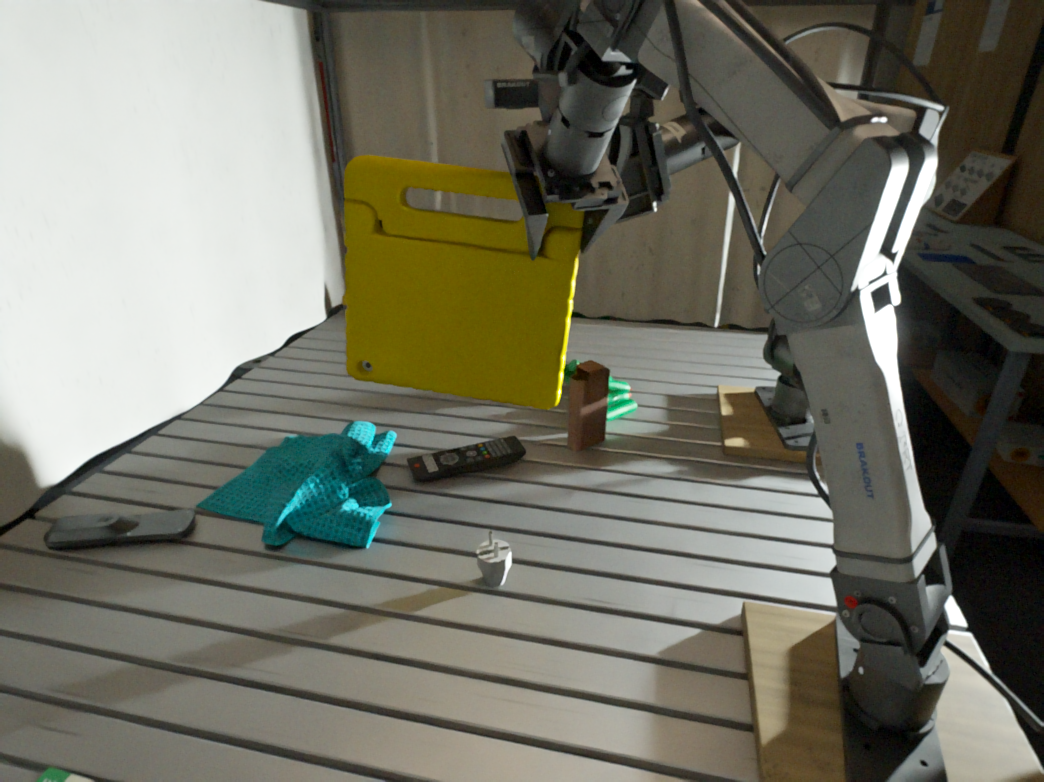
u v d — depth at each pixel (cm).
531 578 69.9
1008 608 182.7
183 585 68.6
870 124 40.3
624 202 62.8
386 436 95.3
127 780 49.5
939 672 48.9
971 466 174.2
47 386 83.5
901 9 418.2
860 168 37.9
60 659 59.8
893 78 435.7
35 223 79.6
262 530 77.1
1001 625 177.0
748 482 87.0
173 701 55.8
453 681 57.8
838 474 47.3
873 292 45.4
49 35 78.0
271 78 120.1
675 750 52.0
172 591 67.8
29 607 65.6
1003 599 185.9
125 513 79.9
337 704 57.0
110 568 70.9
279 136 124.2
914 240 247.0
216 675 58.9
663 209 136.1
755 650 59.1
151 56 91.8
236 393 112.0
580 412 91.1
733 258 137.6
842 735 51.4
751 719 54.6
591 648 61.8
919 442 267.3
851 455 46.1
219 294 114.2
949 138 340.9
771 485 86.4
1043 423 236.5
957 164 328.4
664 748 52.1
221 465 91.1
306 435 99.0
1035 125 261.1
